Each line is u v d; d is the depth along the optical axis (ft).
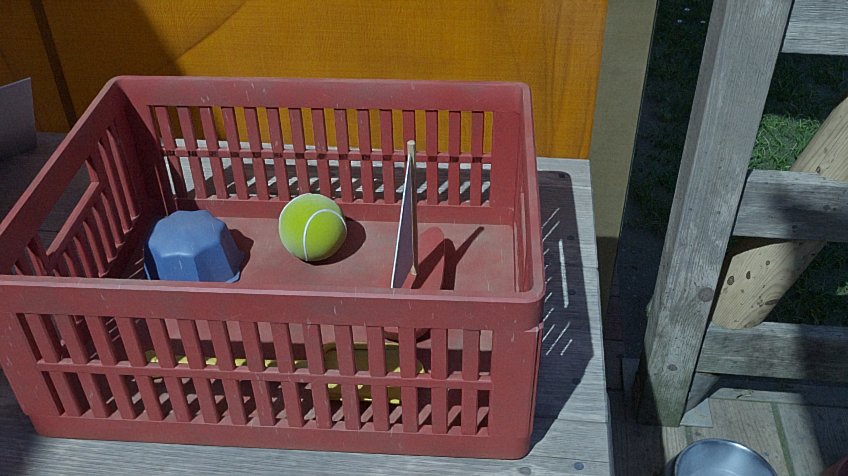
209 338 2.460
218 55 3.709
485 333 2.457
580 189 3.070
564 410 2.262
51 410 2.129
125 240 2.715
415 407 2.028
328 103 2.617
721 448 4.205
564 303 2.593
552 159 3.229
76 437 2.192
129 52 3.741
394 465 2.135
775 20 3.060
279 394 2.287
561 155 3.811
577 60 3.519
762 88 3.231
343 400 2.031
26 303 1.895
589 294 2.624
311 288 1.828
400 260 2.332
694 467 4.222
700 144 3.415
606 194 3.902
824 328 4.108
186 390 2.303
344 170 2.777
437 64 3.609
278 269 2.700
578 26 3.425
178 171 2.825
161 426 2.138
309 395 2.283
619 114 3.640
